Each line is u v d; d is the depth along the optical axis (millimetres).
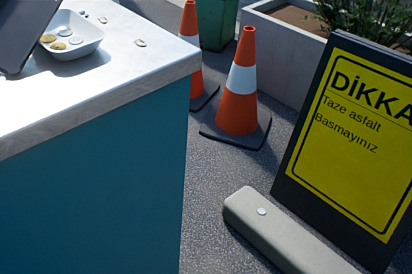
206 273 1338
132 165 653
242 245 1417
